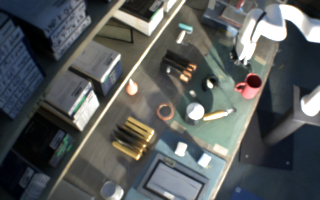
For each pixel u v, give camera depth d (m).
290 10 0.922
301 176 1.892
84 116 0.684
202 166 1.117
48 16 0.383
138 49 0.830
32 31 0.400
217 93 1.276
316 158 1.957
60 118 0.721
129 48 0.830
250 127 2.033
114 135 1.163
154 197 1.053
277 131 1.743
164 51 1.361
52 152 0.616
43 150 0.617
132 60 0.812
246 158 1.927
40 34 0.392
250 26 0.920
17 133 0.402
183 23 1.406
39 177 0.587
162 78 1.294
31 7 0.391
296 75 2.280
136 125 1.153
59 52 0.442
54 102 0.602
